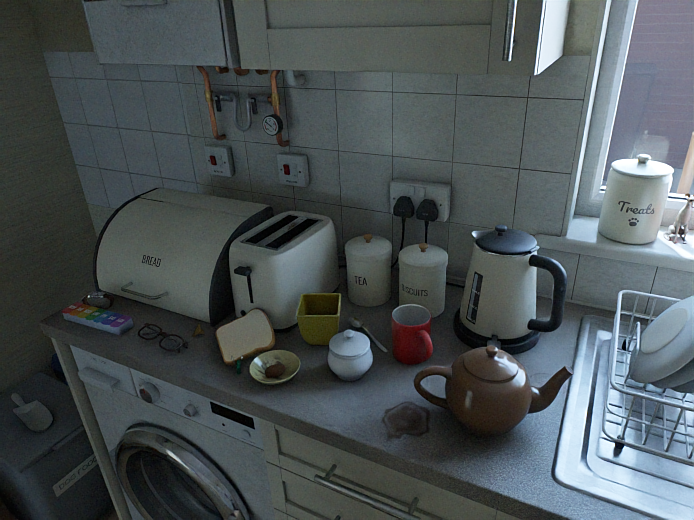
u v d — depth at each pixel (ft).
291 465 3.283
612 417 2.848
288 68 3.057
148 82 5.002
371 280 3.836
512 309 3.255
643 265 3.545
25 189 5.637
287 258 3.465
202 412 3.636
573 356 3.317
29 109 5.520
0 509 5.896
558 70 3.278
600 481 2.456
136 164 5.598
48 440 5.013
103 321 3.759
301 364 3.353
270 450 3.321
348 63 2.866
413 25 2.638
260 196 4.923
